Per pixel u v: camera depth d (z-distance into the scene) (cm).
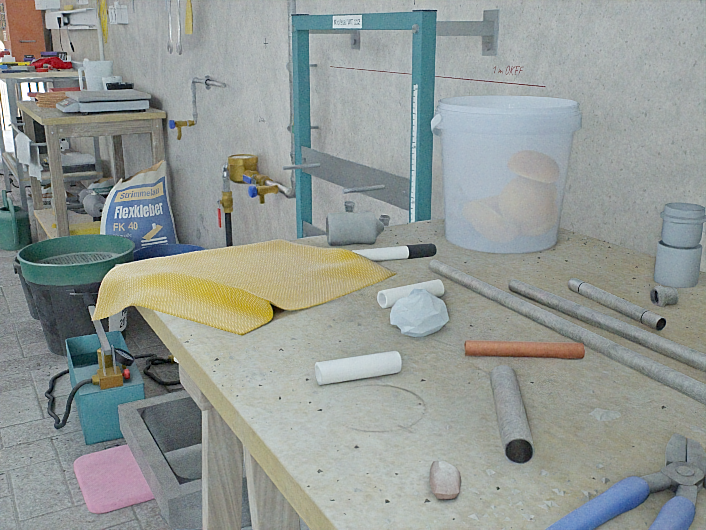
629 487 48.1
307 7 198.1
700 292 88.3
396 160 170.4
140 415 170.9
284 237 233.9
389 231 114.9
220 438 93.4
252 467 78.6
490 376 64.4
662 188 108.5
